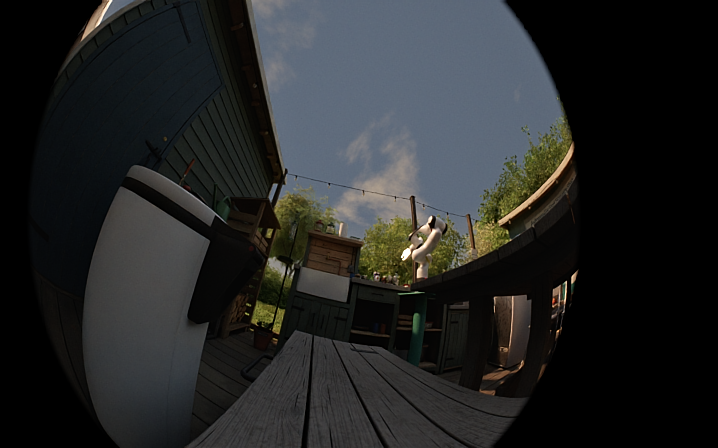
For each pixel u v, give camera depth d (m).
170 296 0.205
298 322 1.435
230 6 0.833
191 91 0.950
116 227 0.161
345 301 1.485
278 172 3.083
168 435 0.093
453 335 1.137
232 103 1.500
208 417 0.329
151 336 0.159
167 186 0.223
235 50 1.224
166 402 0.135
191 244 0.250
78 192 0.289
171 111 0.840
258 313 5.241
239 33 1.112
